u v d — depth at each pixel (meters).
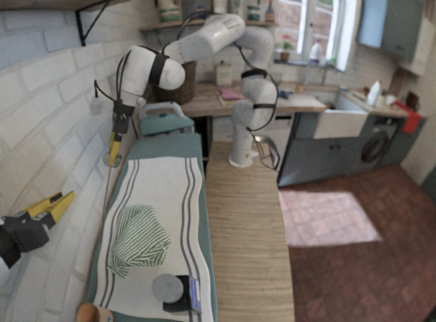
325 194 1.535
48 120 0.302
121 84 0.324
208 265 0.360
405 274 0.726
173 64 0.355
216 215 0.631
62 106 0.352
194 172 0.600
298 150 1.275
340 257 1.028
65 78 0.352
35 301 0.161
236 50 1.275
